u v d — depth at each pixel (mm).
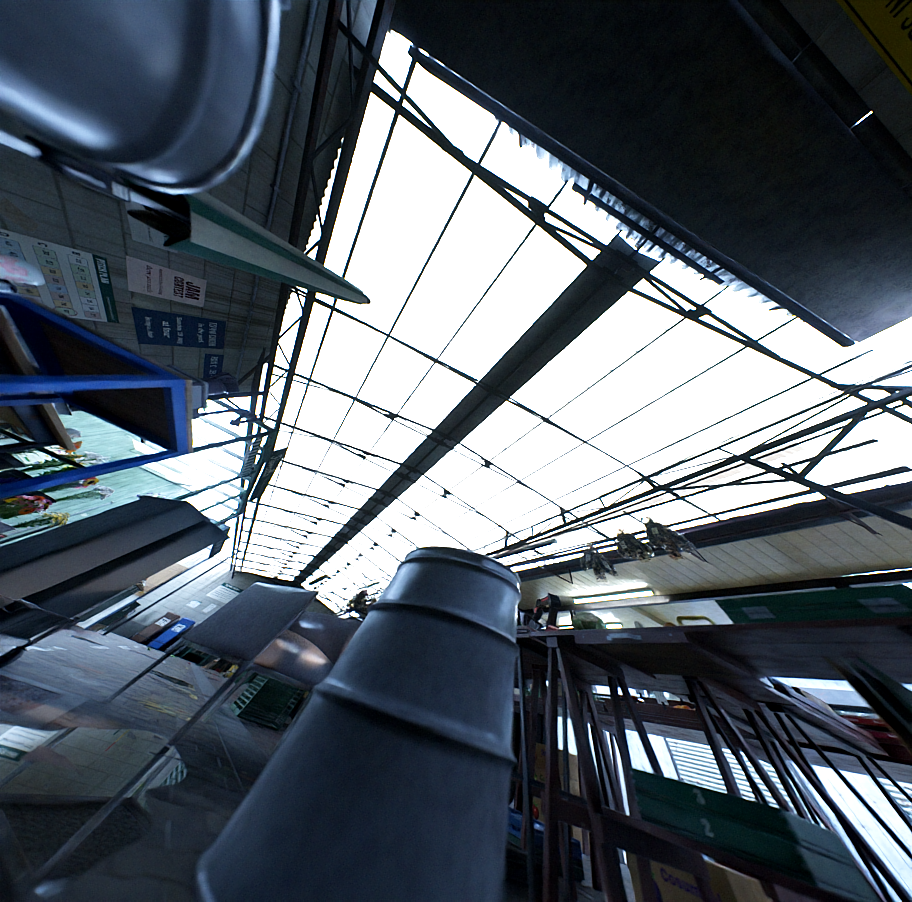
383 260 2138
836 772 971
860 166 1323
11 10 240
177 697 1740
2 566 993
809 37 1131
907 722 533
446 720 537
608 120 1392
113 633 6982
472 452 3502
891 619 630
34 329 708
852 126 1263
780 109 1272
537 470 3234
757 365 2002
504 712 620
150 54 289
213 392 1035
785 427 2095
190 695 1997
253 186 1558
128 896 342
